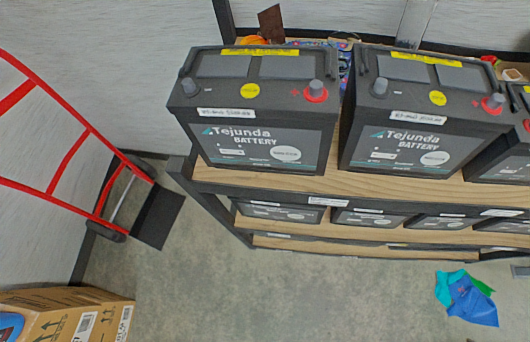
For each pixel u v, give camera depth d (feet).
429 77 1.116
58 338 2.543
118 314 3.596
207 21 2.287
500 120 0.977
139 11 2.214
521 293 3.621
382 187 1.581
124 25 2.375
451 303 3.671
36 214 3.423
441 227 2.540
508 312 3.519
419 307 3.715
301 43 2.245
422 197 1.523
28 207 3.298
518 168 1.277
